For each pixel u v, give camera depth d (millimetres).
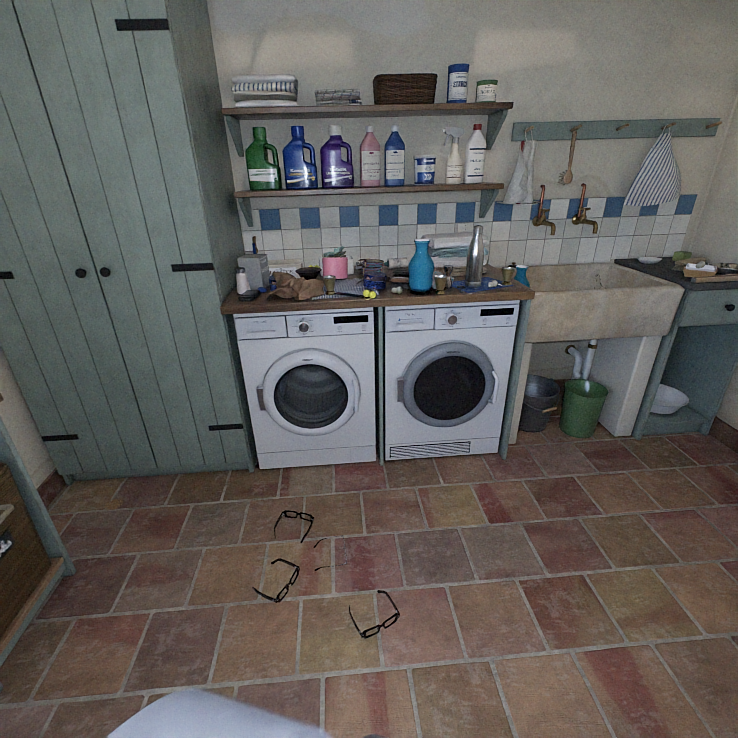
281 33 1778
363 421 1997
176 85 1342
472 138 1894
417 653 1289
